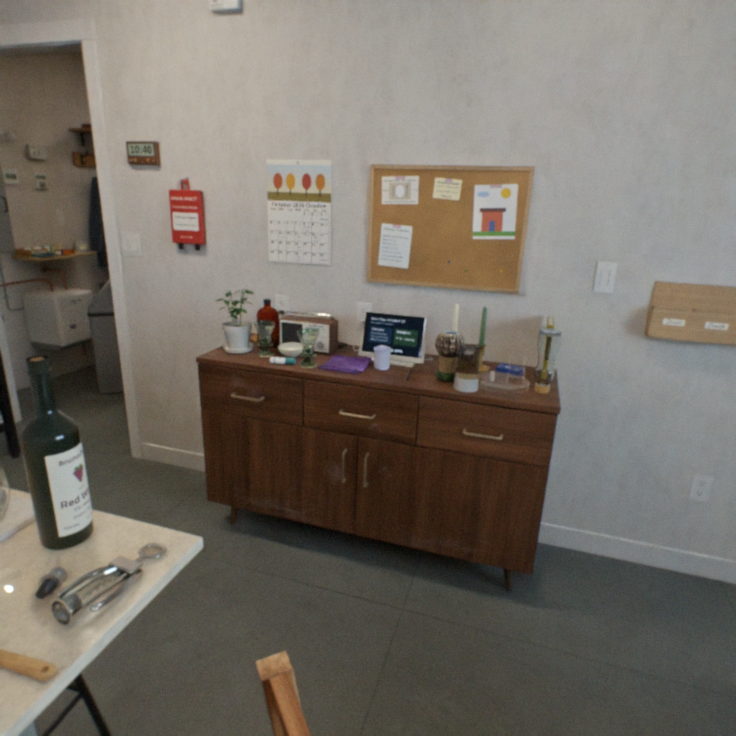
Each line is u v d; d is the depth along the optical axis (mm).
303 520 2140
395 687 1602
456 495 1888
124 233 2525
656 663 1718
